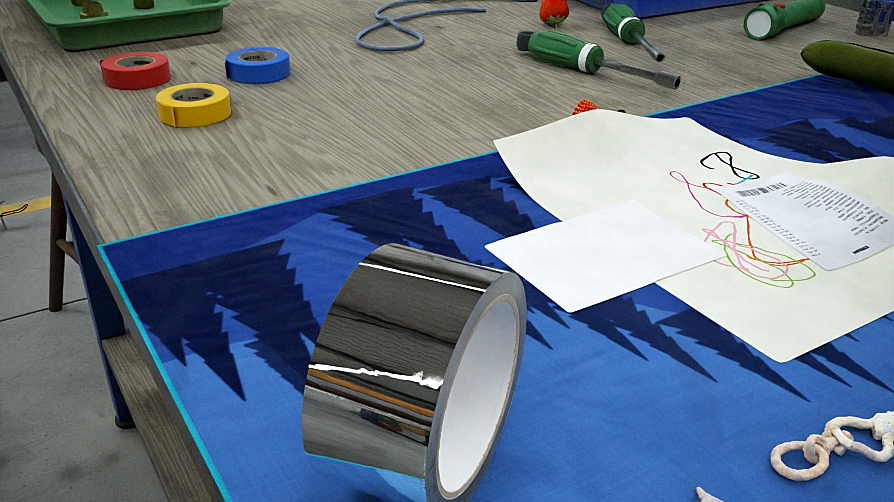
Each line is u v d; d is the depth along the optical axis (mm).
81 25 865
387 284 308
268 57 842
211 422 389
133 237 539
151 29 915
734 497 354
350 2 1097
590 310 475
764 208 588
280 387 411
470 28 997
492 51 917
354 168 643
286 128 711
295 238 542
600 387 416
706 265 520
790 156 673
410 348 290
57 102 755
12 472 1439
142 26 908
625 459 373
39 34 942
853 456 377
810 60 829
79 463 1460
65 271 2009
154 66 791
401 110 754
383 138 696
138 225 557
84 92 780
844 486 361
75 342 1764
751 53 928
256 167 641
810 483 362
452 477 342
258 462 367
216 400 402
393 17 1035
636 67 815
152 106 751
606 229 557
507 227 560
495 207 585
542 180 612
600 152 638
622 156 643
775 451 372
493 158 659
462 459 353
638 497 353
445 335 289
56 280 1816
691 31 1003
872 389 418
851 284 503
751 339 453
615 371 427
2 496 1392
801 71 875
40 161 2559
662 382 420
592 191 606
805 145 694
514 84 822
